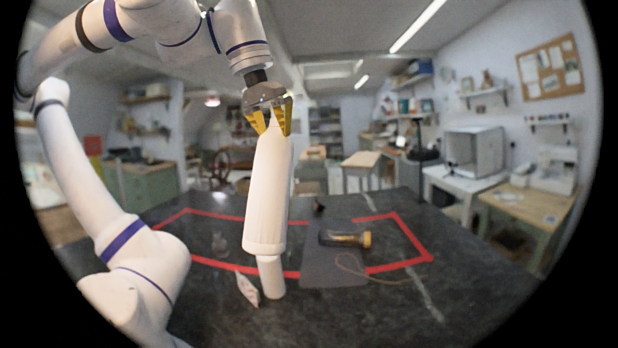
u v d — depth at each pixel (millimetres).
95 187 197
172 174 1788
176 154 1919
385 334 176
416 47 1904
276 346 169
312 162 2259
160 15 159
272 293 336
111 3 124
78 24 102
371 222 738
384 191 1086
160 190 1534
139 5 126
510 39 838
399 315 224
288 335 206
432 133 2209
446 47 1739
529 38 647
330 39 1699
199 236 620
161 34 192
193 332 153
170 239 285
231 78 2809
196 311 229
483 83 1167
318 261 506
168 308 131
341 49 1970
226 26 292
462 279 255
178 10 178
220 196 1138
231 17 292
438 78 1995
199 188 2394
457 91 1517
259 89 327
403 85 2720
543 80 575
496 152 969
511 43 836
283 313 280
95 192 189
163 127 1836
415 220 668
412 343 122
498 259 241
